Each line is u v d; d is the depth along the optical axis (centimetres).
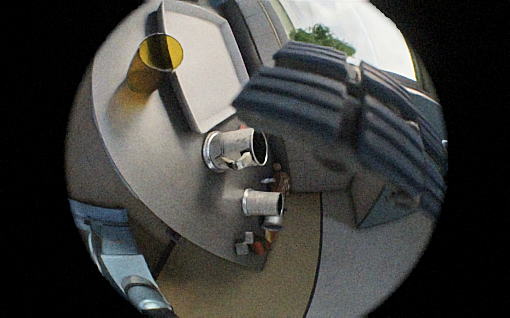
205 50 23.4
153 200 13.8
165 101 16.3
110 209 27.7
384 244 26.9
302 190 87.7
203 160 25.5
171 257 60.0
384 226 35.8
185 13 10.9
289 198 88.7
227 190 32.4
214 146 25.0
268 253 57.4
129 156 10.7
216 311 23.5
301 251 52.3
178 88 16.2
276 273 45.0
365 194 44.1
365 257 29.7
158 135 15.7
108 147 7.2
